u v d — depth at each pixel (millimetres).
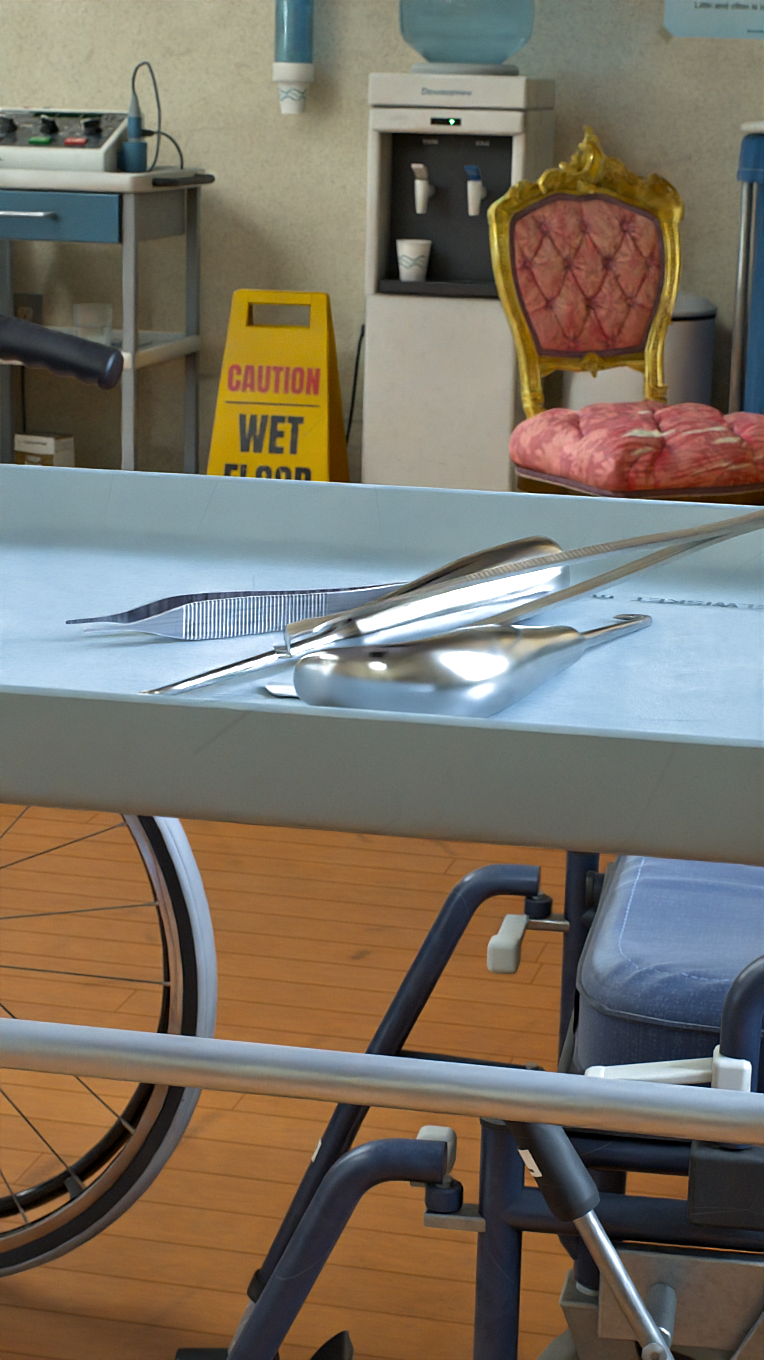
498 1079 960
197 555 829
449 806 531
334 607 728
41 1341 2113
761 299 4921
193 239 5409
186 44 5505
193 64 5511
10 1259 2160
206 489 833
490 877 1725
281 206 5531
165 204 5273
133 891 3277
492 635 620
